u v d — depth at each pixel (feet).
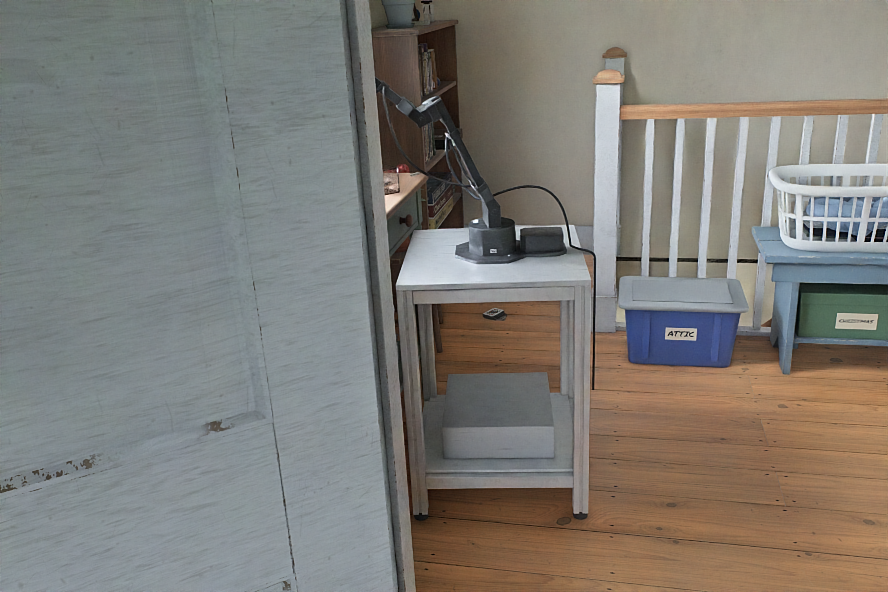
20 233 2.206
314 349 2.710
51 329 2.316
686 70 12.958
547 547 6.996
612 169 10.324
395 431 3.327
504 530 7.240
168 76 2.270
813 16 12.324
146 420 2.541
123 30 2.178
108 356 2.412
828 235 9.196
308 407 2.764
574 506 7.273
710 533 7.069
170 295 2.444
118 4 2.154
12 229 2.194
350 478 2.932
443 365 10.422
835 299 9.359
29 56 2.096
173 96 2.292
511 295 6.586
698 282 10.359
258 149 2.425
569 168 13.904
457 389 8.018
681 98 13.124
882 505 7.326
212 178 2.425
